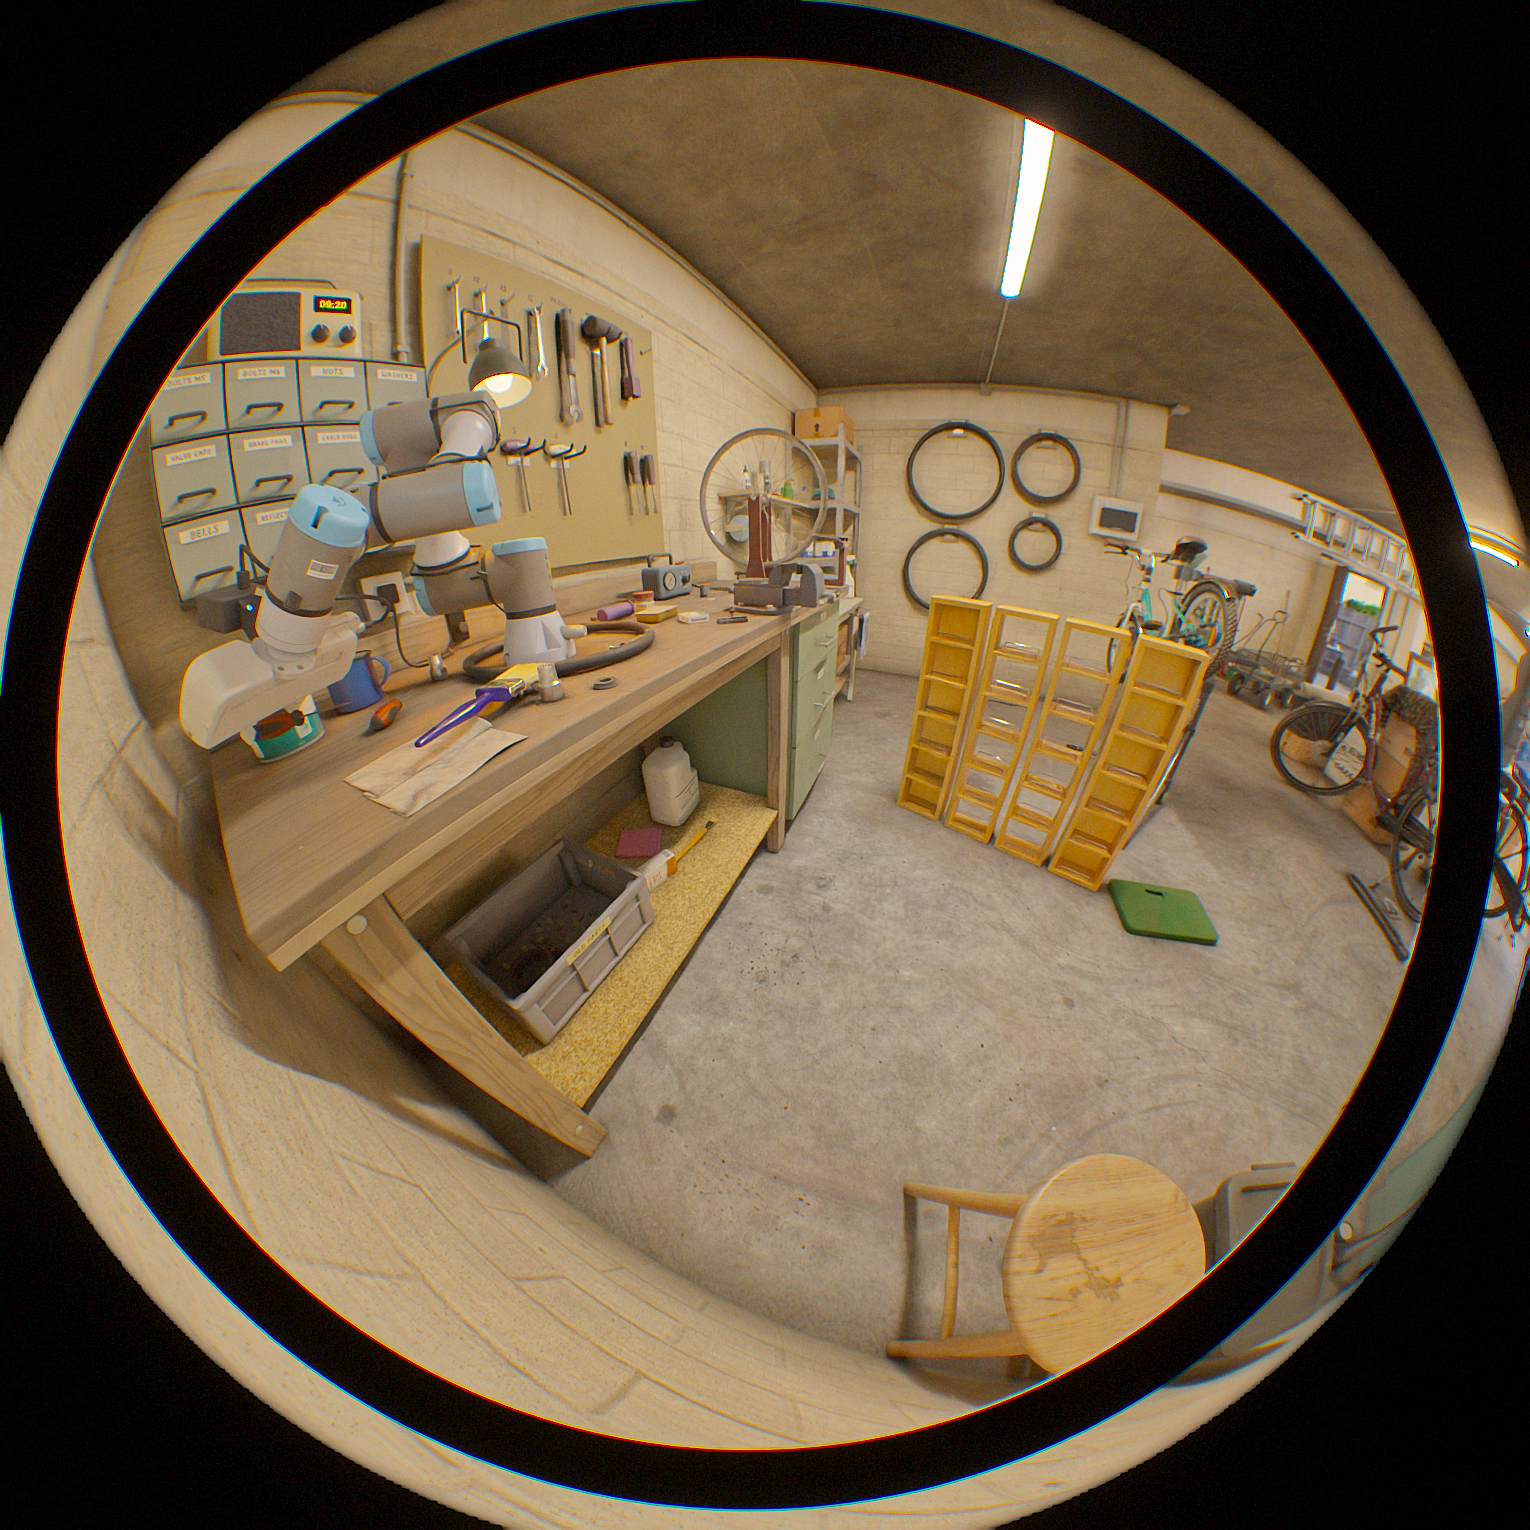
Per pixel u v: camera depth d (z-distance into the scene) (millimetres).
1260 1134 402
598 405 948
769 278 1181
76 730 98
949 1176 585
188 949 159
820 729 1667
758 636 826
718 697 1403
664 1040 894
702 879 1120
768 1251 498
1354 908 779
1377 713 920
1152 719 987
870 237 882
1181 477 2270
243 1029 168
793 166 582
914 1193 540
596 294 813
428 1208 189
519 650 602
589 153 472
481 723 402
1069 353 1391
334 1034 369
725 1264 478
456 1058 360
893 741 2259
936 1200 477
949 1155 622
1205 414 1427
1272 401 916
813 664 1378
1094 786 1187
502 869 1047
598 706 454
